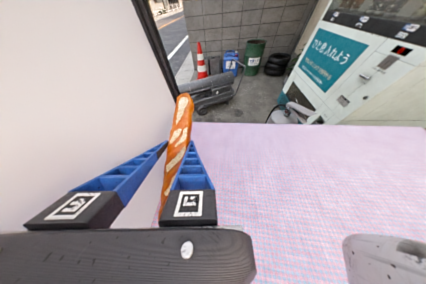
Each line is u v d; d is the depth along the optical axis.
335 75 0.850
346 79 0.775
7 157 0.111
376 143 0.461
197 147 0.520
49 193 0.139
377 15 0.662
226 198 0.381
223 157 0.477
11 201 0.114
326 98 0.920
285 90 1.519
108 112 0.207
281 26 2.124
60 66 0.144
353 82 0.732
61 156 0.148
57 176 0.145
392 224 0.309
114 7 0.210
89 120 0.178
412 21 0.526
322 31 0.969
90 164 0.182
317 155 0.449
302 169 0.420
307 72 1.131
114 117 0.218
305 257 0.284
